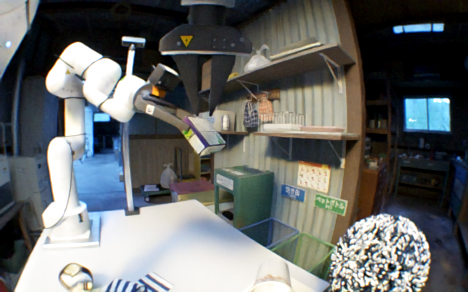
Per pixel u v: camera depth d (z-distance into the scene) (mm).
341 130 643
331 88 823
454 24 646
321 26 808
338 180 811
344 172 766
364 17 1005
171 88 411
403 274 52
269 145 1243
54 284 185
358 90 681
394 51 2229
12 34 61
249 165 1425
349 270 81
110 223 506
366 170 1348
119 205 2331
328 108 847
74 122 451
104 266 302
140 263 347
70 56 327
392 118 2571
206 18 205
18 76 945
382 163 1591
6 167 711
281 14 1047
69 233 338
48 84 312
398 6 681
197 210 695
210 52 255
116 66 395
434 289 408
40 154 1275
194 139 315
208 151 331
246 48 248
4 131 880
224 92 1613
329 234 827
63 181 352
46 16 1404
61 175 348
